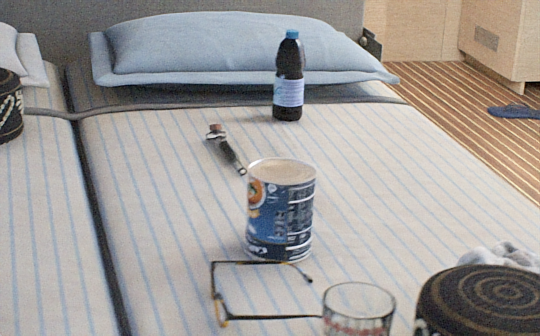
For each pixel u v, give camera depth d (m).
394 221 1.385
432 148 1.667
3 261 1.193
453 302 0.936
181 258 1.229
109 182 1.467
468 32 4.336
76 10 2.152
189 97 1.860
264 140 1.656
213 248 1.258
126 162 1.535
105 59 1.890
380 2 2.376
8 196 1.386
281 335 1.066
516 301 0.935
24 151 1.550
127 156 1.558
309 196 1.212
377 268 1.231
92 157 1.578
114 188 1.445
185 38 1.857
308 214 1.222
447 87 4.058
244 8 2.254
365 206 1.434
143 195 1.415
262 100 1.853
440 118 3.655
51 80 1.950
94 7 2.160
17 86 1.565
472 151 3.328
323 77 1.862
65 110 1.802
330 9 2.311
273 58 1.863
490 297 0.941
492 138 3.470
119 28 1.997
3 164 1.494
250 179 1.215
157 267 1.209
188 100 1.829
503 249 1.207
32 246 1.239
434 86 4.060
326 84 1.912
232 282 1.174
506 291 0.955
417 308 0.968
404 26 4.353
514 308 0.922
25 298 1.108
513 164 3.230
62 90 1.927
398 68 4.297
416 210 1.426
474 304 0.929
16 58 1.785
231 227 1.323
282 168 1.238
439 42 4.430
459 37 4.426
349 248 1.288
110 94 1.861
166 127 1.695
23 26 2.133
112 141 1.624
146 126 1.693
